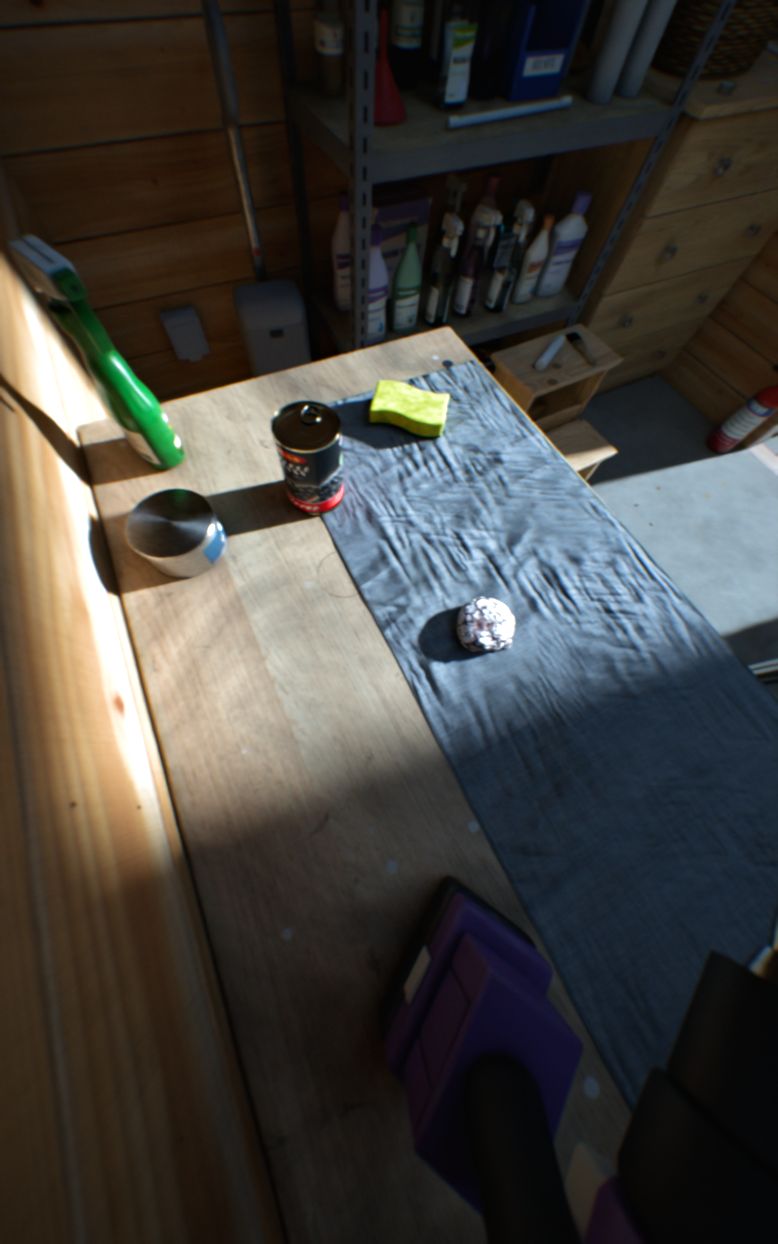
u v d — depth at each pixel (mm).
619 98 925
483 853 340
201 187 964
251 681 393
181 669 395
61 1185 149
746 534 1587
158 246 1022
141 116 833
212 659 401
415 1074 220
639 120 902
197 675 394
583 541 478
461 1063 198
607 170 1162
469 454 529
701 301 1527
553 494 507
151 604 423
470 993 218
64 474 432
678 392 1930
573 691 401
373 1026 292
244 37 805
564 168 1267
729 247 1376
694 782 371
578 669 411
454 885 304
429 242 1311
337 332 1188
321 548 461
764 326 1559
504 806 355
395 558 457
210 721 376
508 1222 141
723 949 318
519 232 1076
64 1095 164
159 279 1081
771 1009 114
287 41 829
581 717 390
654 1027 297
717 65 975
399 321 1162
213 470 502
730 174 1122
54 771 235
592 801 359
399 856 337
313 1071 281
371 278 1007
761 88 990
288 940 311
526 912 324
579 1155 141
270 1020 291
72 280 296
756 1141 101
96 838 245
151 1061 213
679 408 1882
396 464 518
